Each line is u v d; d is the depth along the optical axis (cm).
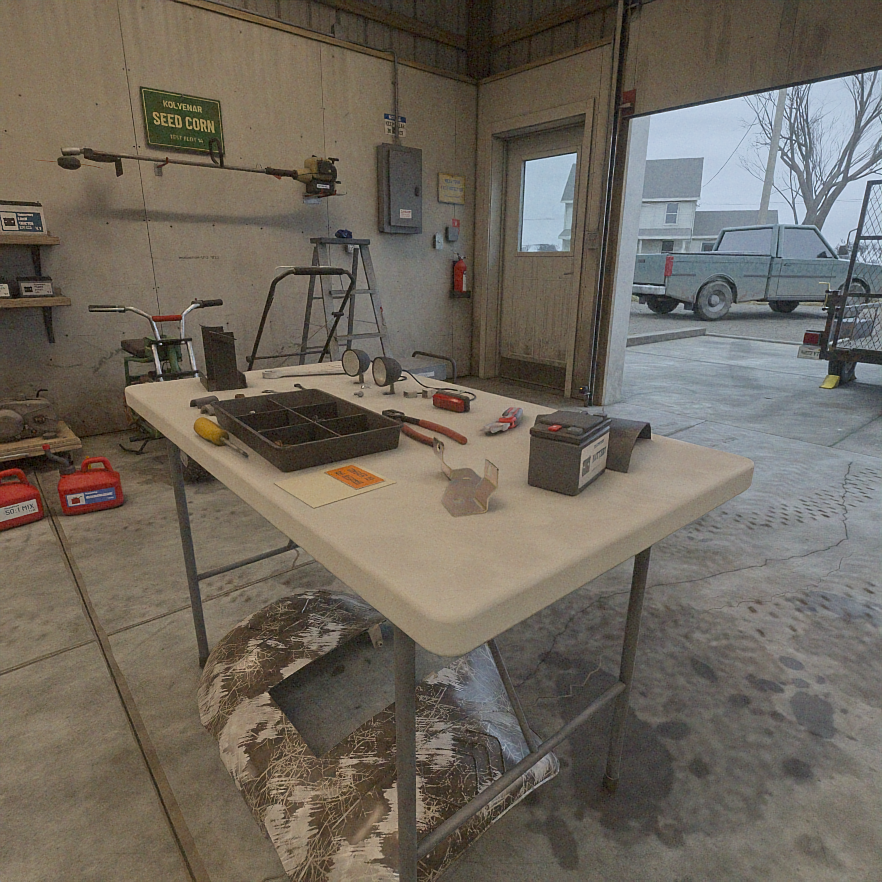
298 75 362.7
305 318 381.6
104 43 293.8
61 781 112.5
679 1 318.8
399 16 413.6
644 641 157.4
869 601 176.9
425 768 97.7
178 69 318.6
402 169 416.1
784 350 720.6
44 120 285.7
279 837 96.8
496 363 520.0
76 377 323.0
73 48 286.1
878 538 218.7
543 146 438.9
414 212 432.2
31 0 271.0
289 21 368.5
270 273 382.7
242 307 375.9
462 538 59.1
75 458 298.4
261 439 79.0
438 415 107.1
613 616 168.6
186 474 264.0
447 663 148.1
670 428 365.6
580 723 95.6
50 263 302.1
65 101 289.3
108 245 317.5
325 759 103.7
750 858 99.1
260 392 124.5
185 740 122.9
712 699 136.3
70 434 288.7
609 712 132.1
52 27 278.7
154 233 331.2
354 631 135.4
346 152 397.0
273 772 103.3
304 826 95.7
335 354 356.9
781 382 517.4
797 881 95.3
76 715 129.2
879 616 169.3
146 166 320.2
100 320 324.0
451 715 110.7
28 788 110.8
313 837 93.3
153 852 99.1
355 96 391.2
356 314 434.5
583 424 70.5
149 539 212.2
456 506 66.4
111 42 295.6
